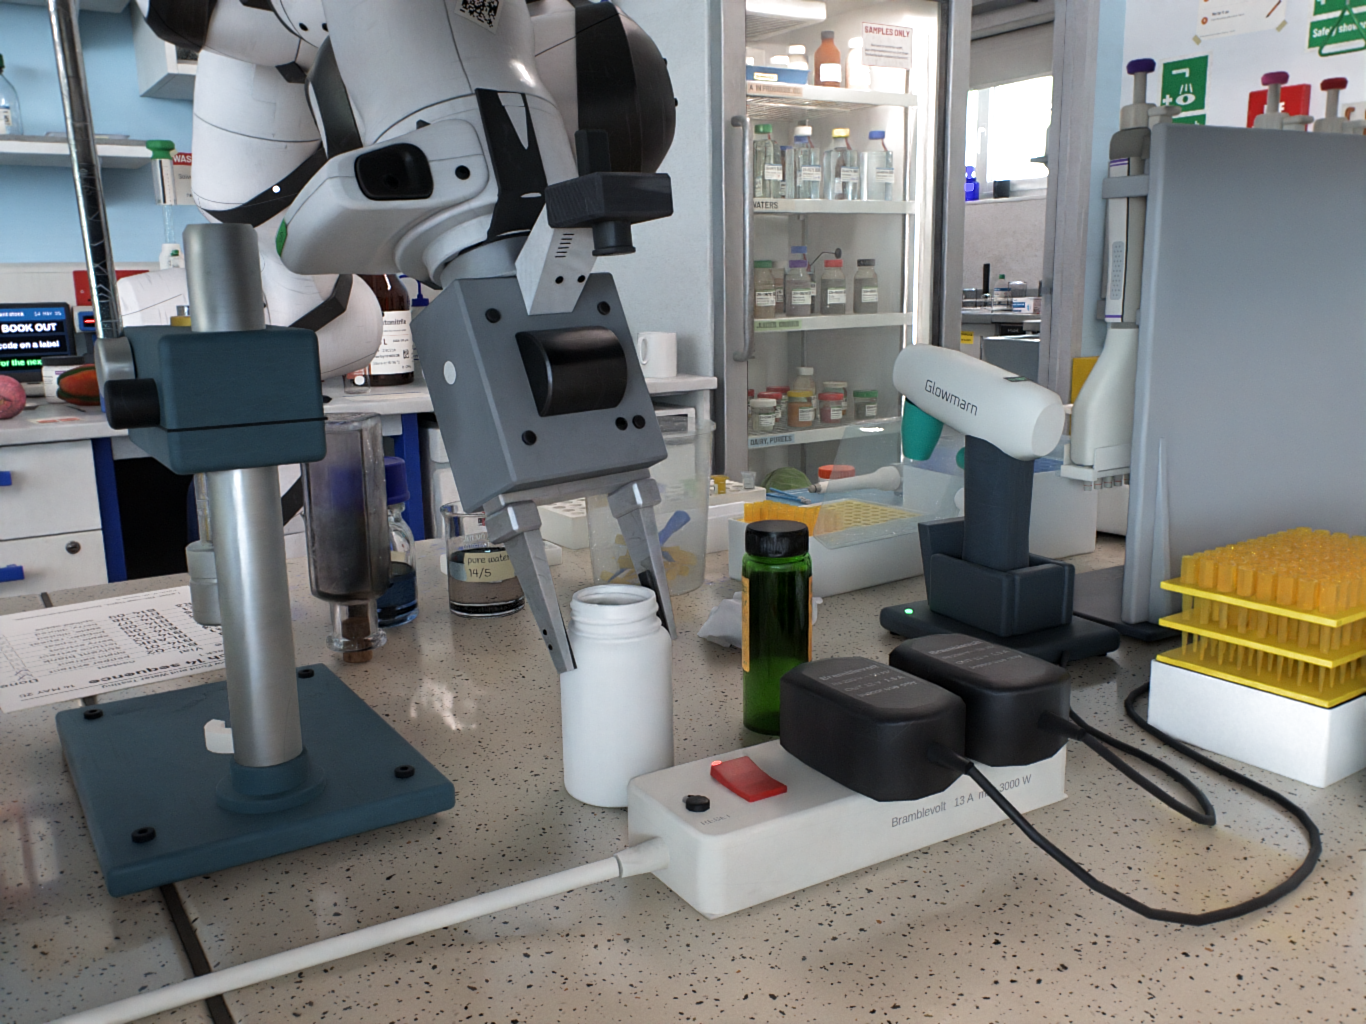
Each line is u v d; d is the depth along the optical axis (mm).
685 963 383
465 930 405
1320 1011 354
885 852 444
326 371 1146
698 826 412
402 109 487
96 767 507
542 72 584
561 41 592
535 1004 363
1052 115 4116
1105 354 722
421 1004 365
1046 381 4277
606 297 520
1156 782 511
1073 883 429
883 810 440
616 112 595
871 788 425
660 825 428
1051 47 5937
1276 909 410
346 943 385
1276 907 411
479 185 476
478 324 477
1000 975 374
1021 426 644
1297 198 714
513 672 667
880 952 388
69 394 2106
